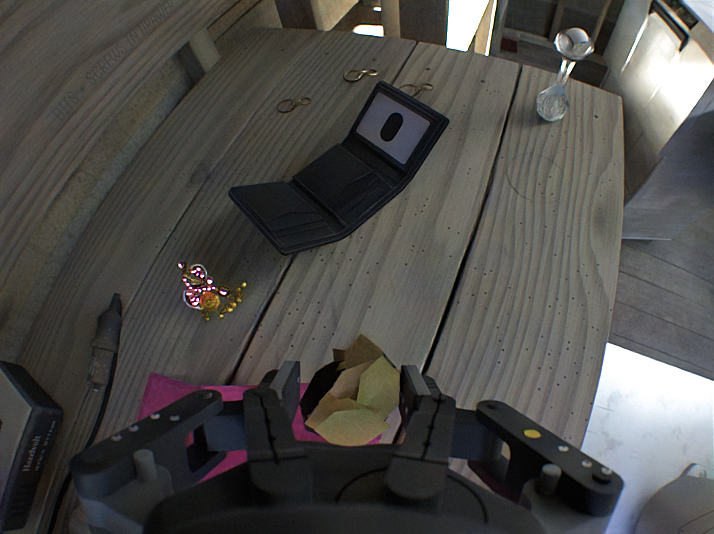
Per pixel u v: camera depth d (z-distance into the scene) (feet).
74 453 0.814
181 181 1.140
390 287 0.900
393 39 1.311
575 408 0.724
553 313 0.817
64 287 1.046
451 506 0.213
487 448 0.355
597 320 0.793
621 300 3.506
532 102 1.092
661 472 1.051
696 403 1.123
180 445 0.296
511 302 0.843
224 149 1.169
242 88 1.300
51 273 1.150
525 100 1.098
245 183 1.090
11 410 0.729
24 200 0.842
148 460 0.237
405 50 1.270
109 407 0.859
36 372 0.933
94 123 0.987
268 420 0.297
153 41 1.052
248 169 1.112
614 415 1.184
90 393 0.882
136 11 0.924
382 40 1.316
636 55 2.166
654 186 2.536
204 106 1.291
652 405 1.166
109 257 1.062
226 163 1.137
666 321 3.320
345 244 0.962
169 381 0.863
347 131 1.121
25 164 0.805
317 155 1.095
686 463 1.038
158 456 0.266
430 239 0.937
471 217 0.948
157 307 0.961
